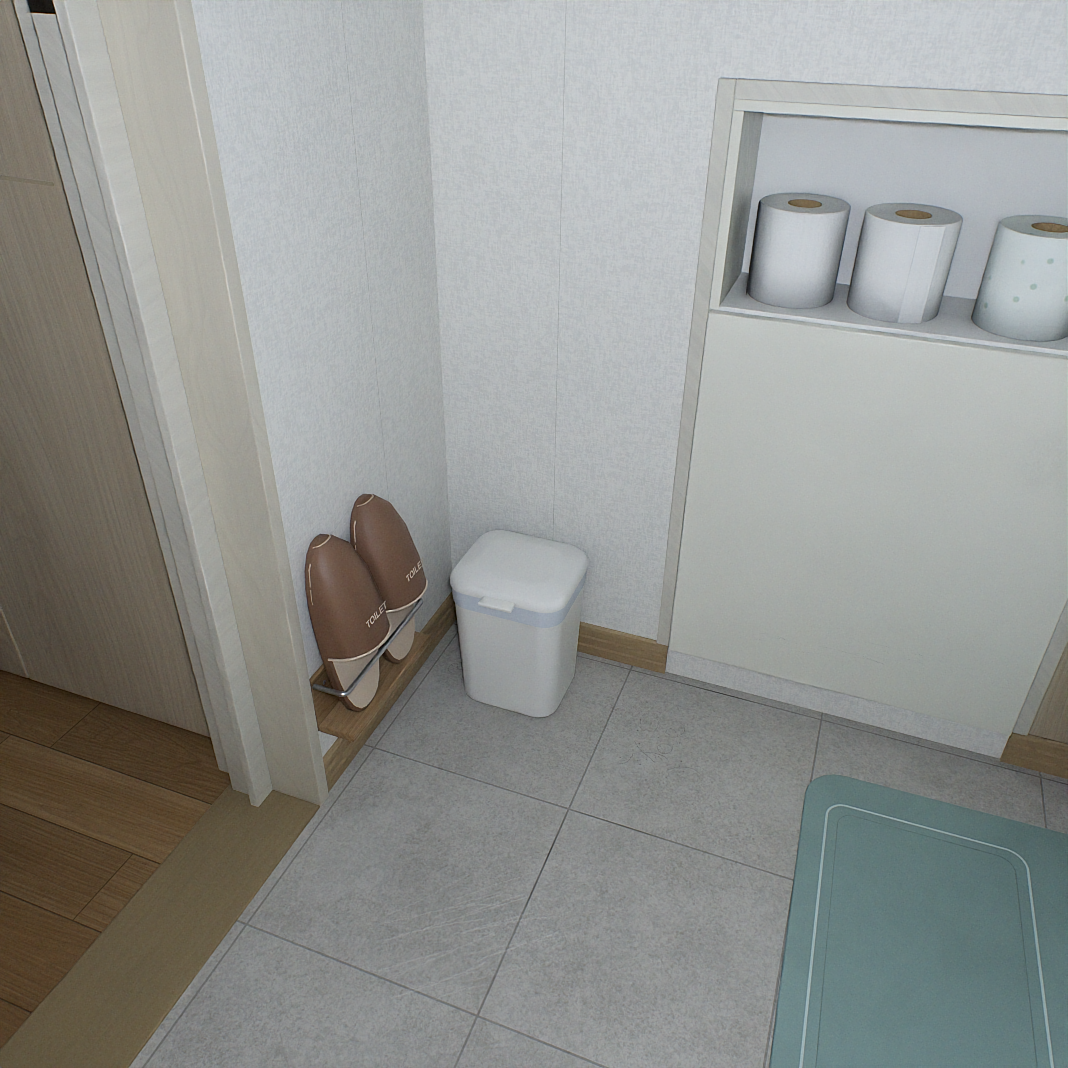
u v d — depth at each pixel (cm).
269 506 97.4
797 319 110.0
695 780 128.1
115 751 131.4
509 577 127.8
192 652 116.2
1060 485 107.2
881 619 125.1
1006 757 131.2
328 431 107.2
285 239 92.1
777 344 110.7
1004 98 91.0
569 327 121.9
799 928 108.5
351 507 116.1
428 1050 96.8
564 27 103.2
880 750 133.3
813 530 121.9
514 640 129.9
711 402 117.7
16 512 120.8
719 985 103.1
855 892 112.7
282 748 119.7
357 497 117.1
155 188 81.3
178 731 134.8
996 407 105.3
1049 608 115.5
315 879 114.0
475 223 119.2
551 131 109.6
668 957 105.8
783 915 110.6
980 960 105.6
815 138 112.9
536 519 140.6
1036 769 130.4
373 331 112.2
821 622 128.9
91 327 98.5
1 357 106.2
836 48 94.8
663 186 108.1
